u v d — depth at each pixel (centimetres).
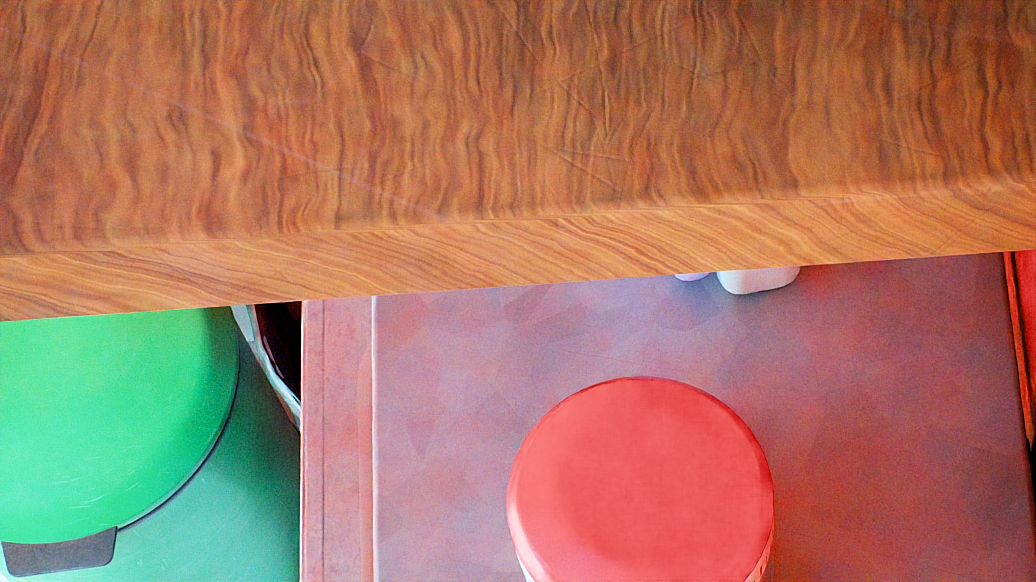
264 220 27.7
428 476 61.4
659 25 28.2
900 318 61.8
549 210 27.4
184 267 28.3
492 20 28.5
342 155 28.0
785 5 28.2
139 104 28.5
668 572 53.4
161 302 29.2
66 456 154.2
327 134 28.1
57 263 28.1
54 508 153.7
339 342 102.8
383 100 28.2
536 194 27.5
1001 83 27.4
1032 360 60.5
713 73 27.9
